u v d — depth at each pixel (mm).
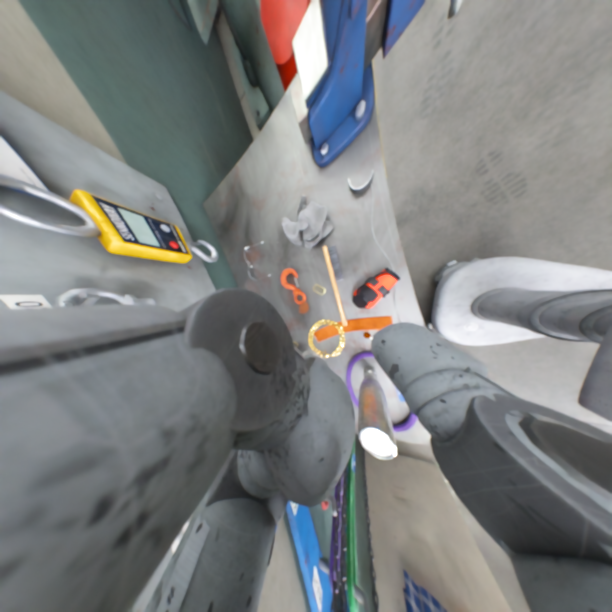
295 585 609
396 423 548
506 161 904
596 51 825
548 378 1025
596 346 950
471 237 981
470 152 933
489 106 901
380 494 1308
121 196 431
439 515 1174
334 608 478
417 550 1097
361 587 946
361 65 346
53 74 463
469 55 907
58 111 439
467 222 975
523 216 915
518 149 890
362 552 1044
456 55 919
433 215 1016
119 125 525
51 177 363
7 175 303
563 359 990
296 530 596
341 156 436
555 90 852
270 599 533
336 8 312
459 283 845
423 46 950
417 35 954
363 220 445
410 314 452
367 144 412
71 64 500
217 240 679
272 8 848
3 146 333
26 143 363
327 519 828
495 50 885
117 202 420
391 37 345
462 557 1061
